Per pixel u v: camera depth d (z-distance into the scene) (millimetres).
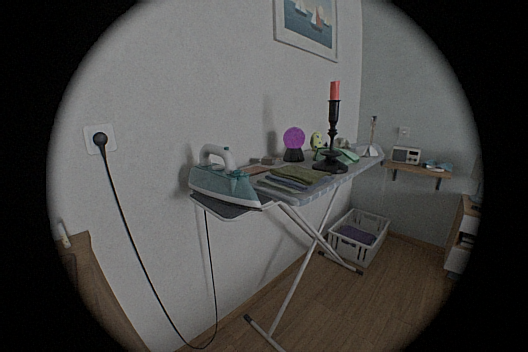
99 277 448
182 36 560
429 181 1369
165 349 753
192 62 605
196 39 593
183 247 733
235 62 717
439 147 1265
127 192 557
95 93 441
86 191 476
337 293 1161
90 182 480
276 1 750
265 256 1122
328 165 662
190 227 738
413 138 1385
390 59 1343
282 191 513
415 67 1235
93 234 505
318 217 1503
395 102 1411
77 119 425
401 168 1282
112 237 546
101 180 499
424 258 1364
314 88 1108
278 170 591
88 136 447
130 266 600
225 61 687
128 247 586
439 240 1388
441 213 1346
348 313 1020
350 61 1361
